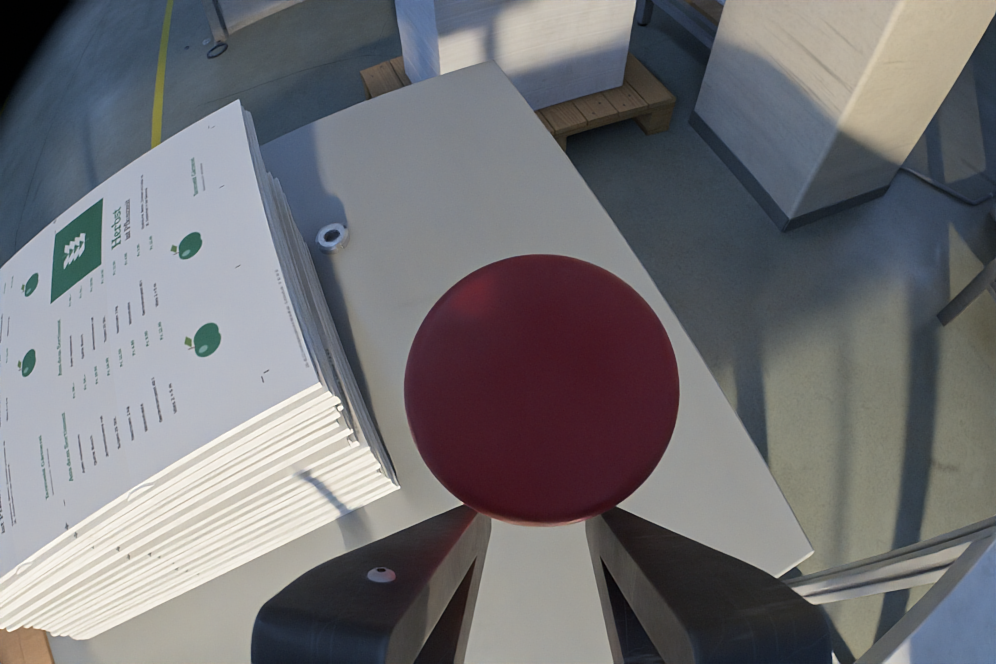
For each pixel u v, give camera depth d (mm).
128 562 238
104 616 283
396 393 383
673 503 370
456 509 126
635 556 100
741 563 93
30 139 1567
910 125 1237
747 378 1320
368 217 433
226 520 270
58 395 202
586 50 1292
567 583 348
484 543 135
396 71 1456
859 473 1256
